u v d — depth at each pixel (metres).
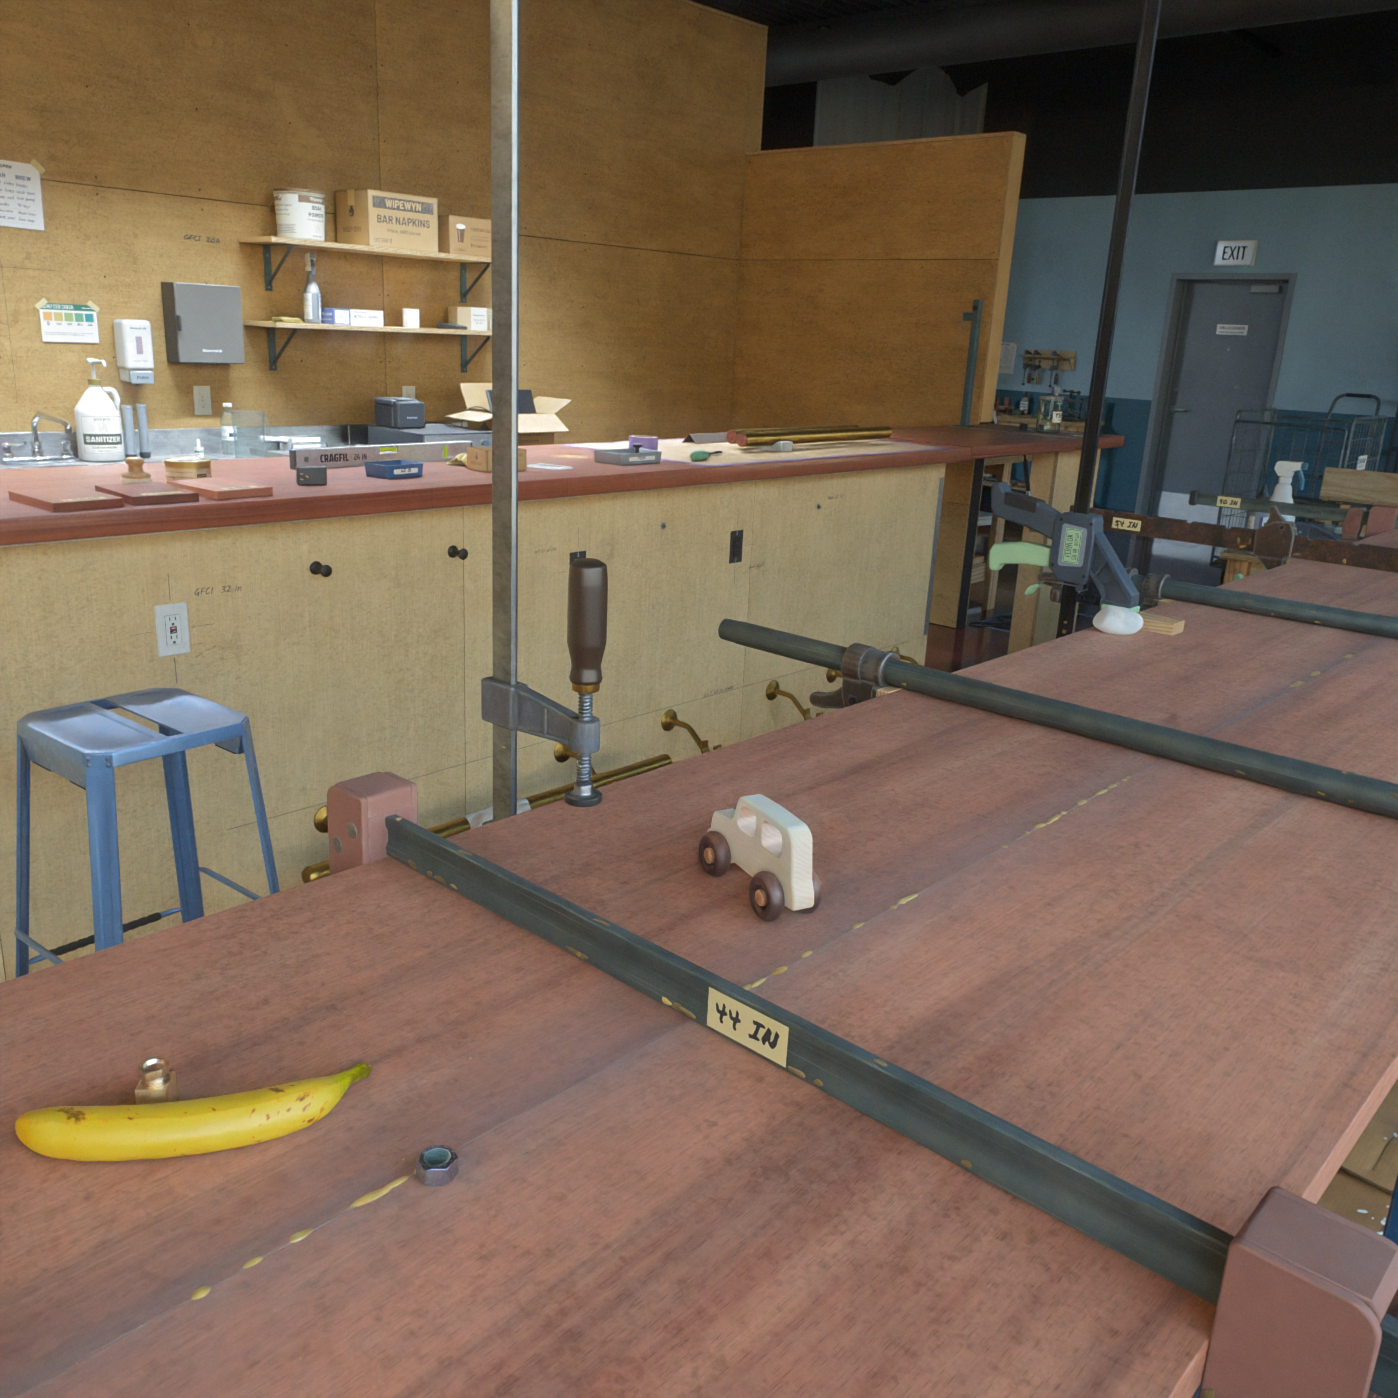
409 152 5.410
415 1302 0.553
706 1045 0.760
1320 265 9.603
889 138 11.915
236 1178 0.626
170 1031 0.749
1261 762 1.257
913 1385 0.522
